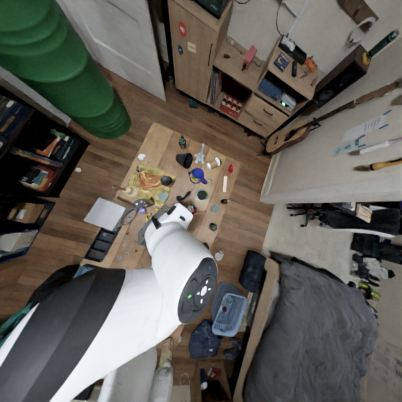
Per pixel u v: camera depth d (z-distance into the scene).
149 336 0.113
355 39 0.888
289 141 1.290
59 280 0.873
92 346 0.082
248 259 1.447
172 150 0.672
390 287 1.932
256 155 1.693
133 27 0.852
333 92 1.016
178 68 1.142
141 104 1.335
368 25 0.787
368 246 1.979
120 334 0.095
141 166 0.624
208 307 1.397
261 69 1.149
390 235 1.073
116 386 0.193
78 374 0.076
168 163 0.663
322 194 0.894
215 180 0.728
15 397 0.059
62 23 0.586
